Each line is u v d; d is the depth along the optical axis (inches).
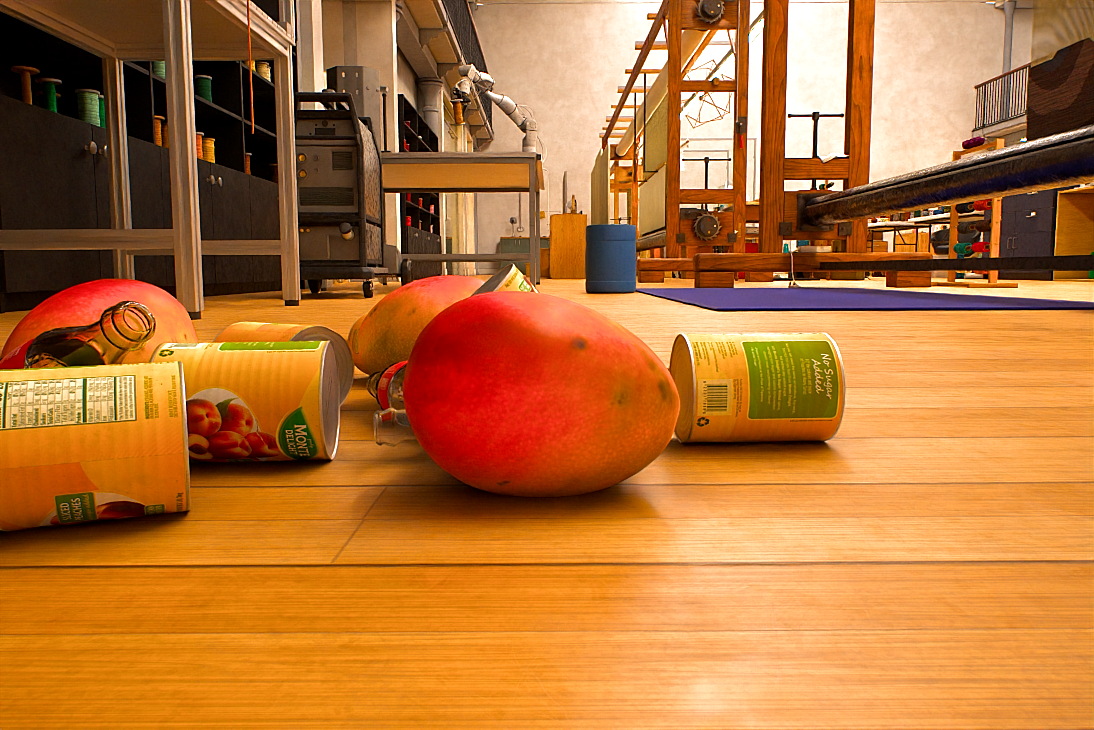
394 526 15.66
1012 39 790.98
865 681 9.71
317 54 229.74
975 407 28.73
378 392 26.13
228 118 170.76
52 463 14.54
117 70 111.10
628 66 791.99
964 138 800.32
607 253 164.19
